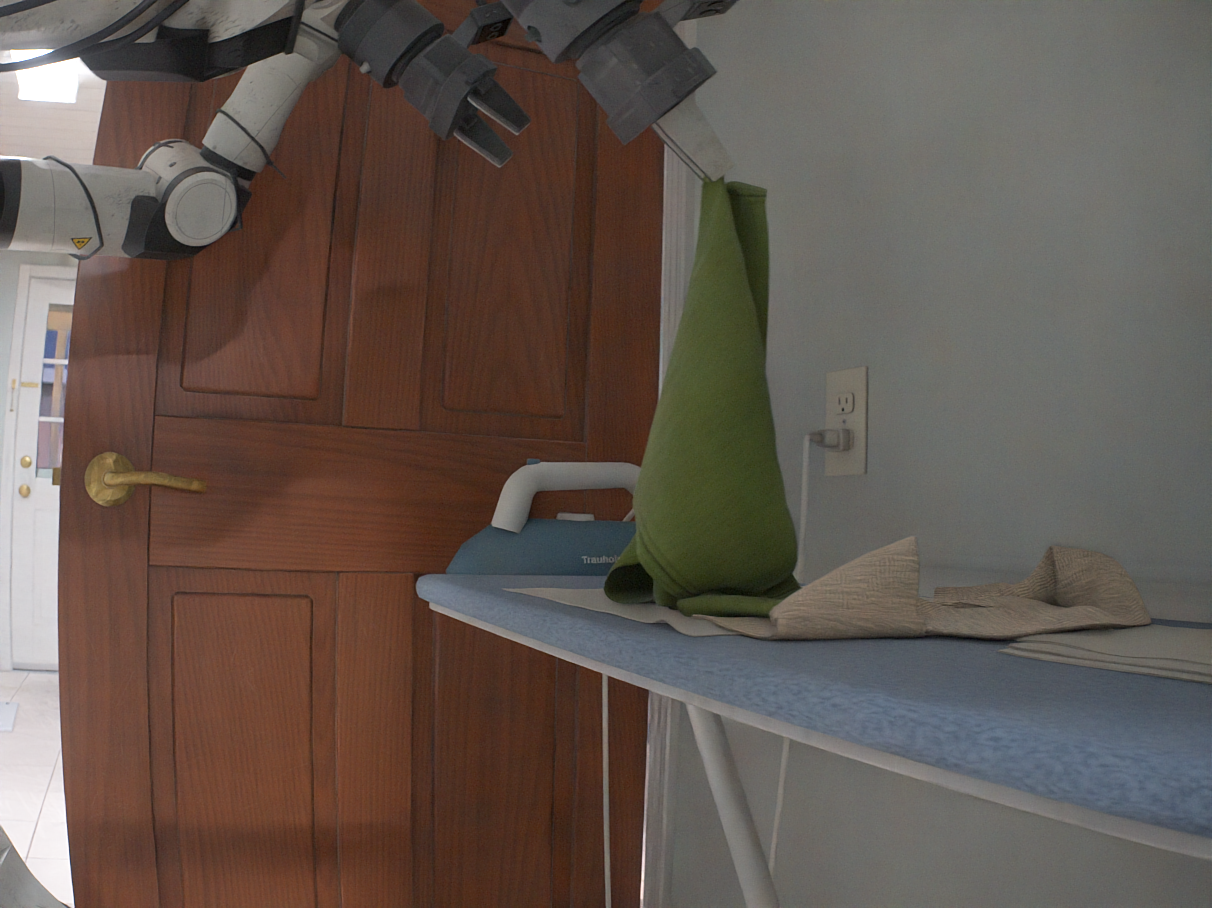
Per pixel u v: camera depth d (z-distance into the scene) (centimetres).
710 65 66.5
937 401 95.5
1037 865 78.5
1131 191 74.1
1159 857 67.1
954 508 92.6
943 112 95.0
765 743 118.1
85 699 106.7
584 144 142.4
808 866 108.2
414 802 127.1
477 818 130.4
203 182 90.3
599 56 67.1
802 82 117.6
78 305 107.9
